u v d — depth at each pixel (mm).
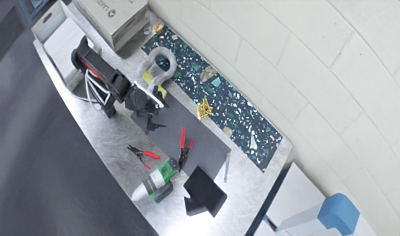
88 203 1790
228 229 1044
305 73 899
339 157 986
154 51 1277
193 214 1059
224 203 1088
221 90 1305
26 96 2107
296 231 865
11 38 2406
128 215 1788
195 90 1295
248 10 941
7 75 2196
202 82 1316
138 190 872
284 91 1062
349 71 711
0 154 1836
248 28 1005
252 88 1237
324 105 905
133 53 1365
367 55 611
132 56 1357
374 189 869
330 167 1078
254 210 1081
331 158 1038
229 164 1158
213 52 1309
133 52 1368
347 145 903
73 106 1219
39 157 1884
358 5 546
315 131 1037
